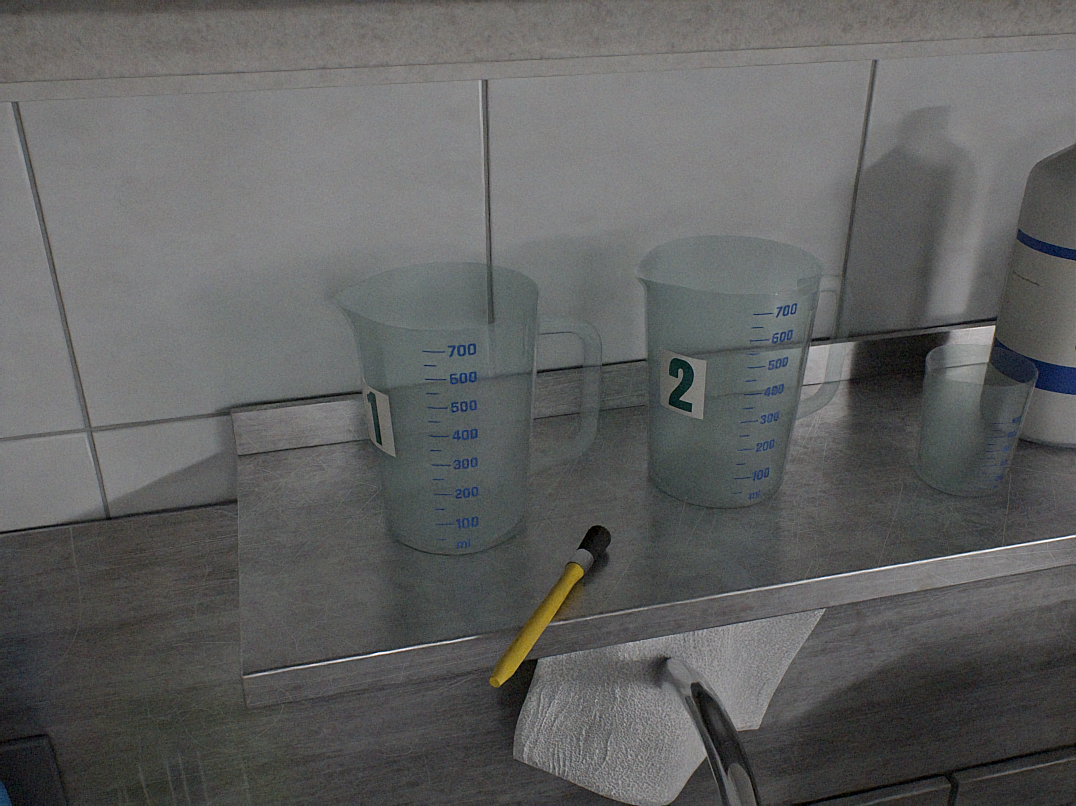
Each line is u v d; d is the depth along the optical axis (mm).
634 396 716
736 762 632
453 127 622
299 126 599
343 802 823
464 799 855
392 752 813
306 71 585
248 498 617
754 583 542
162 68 568
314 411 661
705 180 677
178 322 631
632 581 544
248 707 491
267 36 574
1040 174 625
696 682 680
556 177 651
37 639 692
